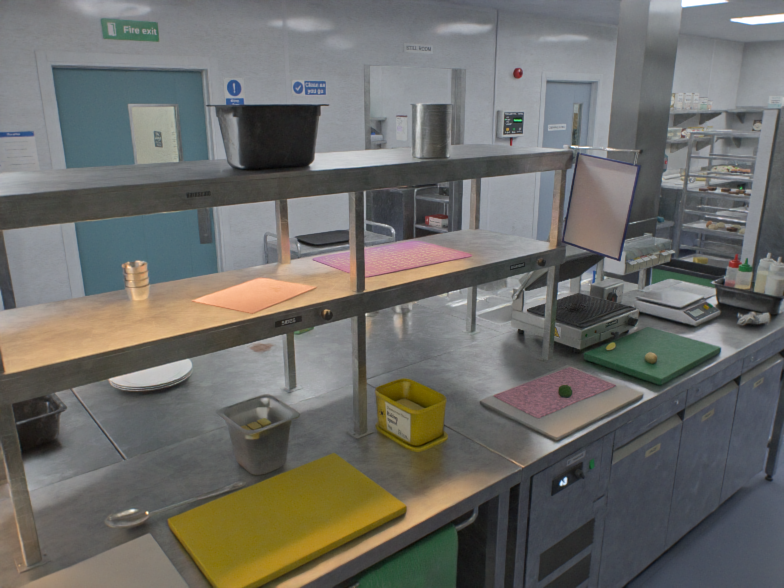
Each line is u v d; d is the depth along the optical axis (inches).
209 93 165.69
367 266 76.47
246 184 55.48
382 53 197.28
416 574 59.09
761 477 125.59
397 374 87.66
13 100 138.70
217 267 181.30
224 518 55.89
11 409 47.80
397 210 280.08
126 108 156.49
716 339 100.10
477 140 232.00
